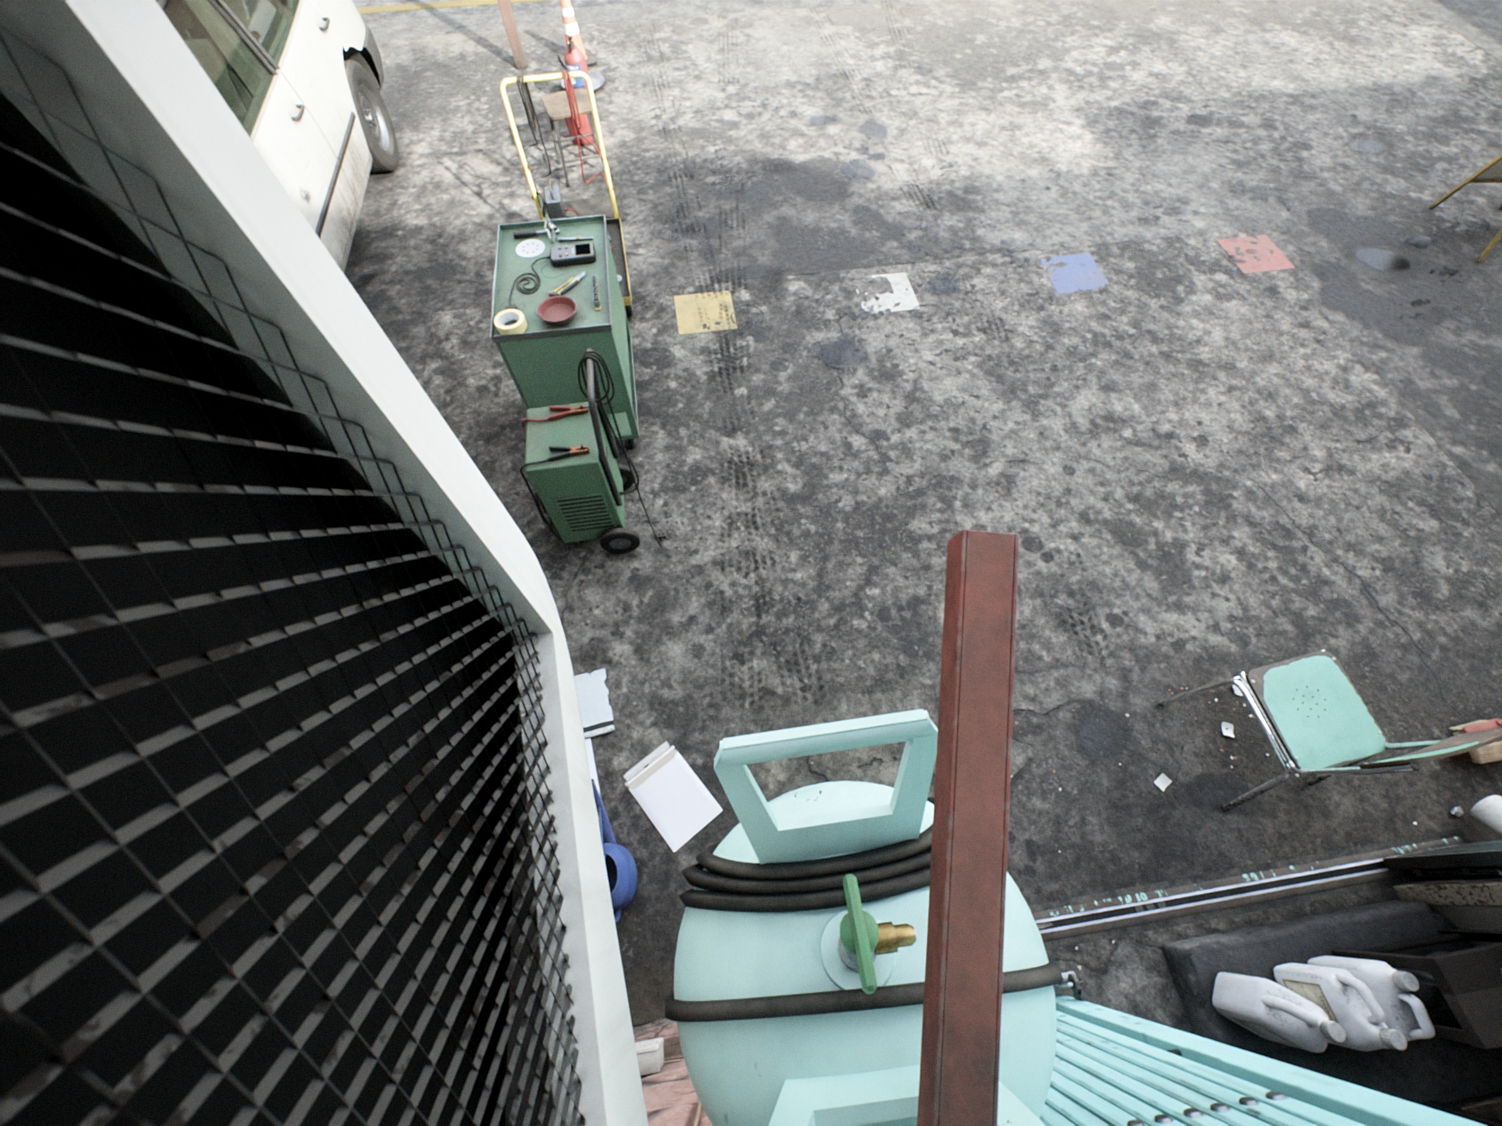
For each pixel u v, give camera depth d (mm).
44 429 125
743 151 4420
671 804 2304
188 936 93
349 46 3819
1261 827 2263
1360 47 5128
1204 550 2826
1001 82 4878
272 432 192
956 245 3897
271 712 175
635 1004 2016
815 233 3961
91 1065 117
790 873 379
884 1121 312
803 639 2624
